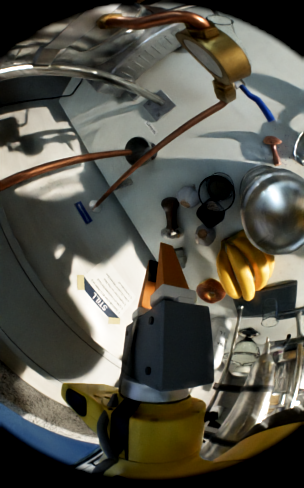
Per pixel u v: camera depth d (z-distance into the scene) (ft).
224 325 1.408
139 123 0.904
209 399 1.713
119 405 0.176
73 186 1.175
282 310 0.959
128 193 1.326
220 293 1.231
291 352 0.632
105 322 1.068
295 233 0.406
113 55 0.366
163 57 0.464
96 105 0.942
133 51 0.336
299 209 0.358
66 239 1.037
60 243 0.993
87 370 0.693
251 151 0.648
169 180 1.059
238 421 0.245
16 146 0.760
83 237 1.149
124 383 0.244
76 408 0.176
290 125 0.387
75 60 0.313
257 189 0.438
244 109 0.512
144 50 0.343
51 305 0.712
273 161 0.594
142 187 1.215
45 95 0.959
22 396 0.235
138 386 0.221
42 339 0.588
